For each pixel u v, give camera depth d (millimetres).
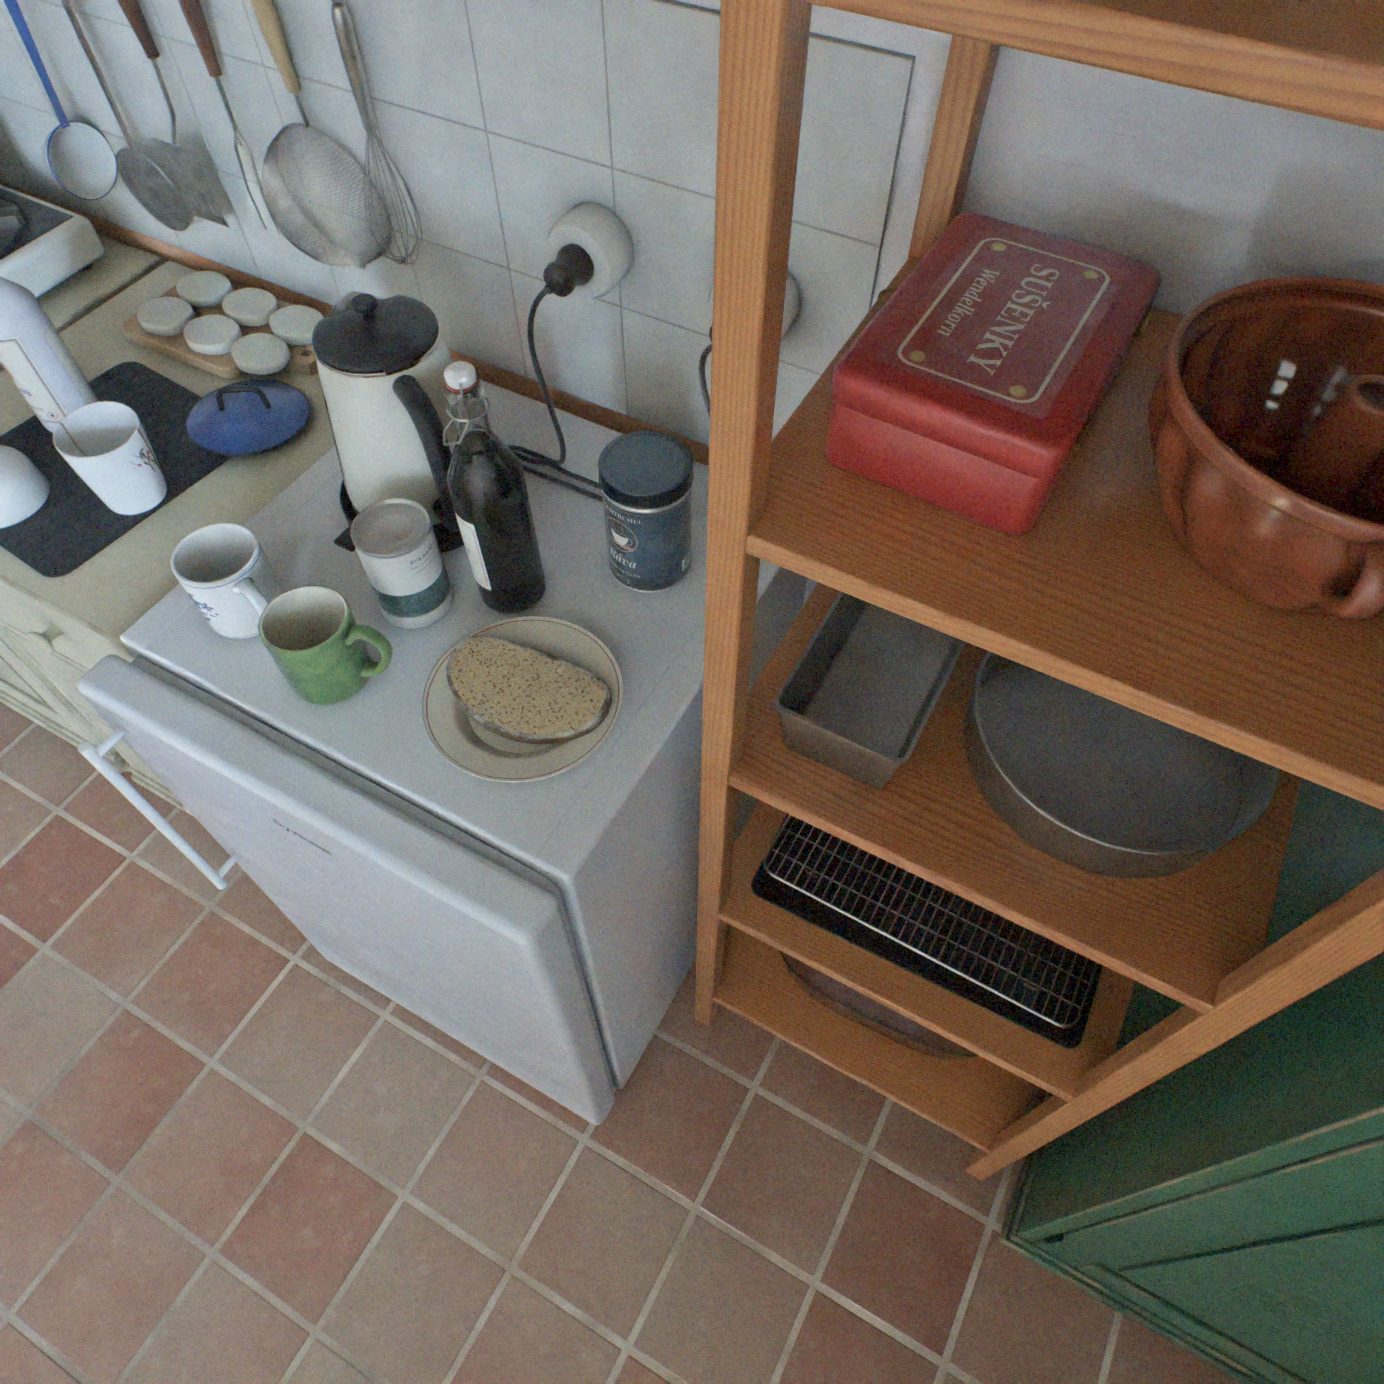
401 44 946
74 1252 1403
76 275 1382
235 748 902
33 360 1095
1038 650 575
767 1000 1451
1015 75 711
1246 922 812
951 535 628
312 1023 1588
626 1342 1342
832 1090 1529
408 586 926
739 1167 1466
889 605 609
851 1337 1345
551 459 1101
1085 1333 1347
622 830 902
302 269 1282
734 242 468
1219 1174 822
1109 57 340
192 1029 1583
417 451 946
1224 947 800
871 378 596
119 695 936
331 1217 1428
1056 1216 1171
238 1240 1411
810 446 677
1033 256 671
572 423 1156
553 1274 1387
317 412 1213
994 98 730
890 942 1150
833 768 891
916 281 654
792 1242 1410
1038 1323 1354
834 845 1222
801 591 1173
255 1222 1424
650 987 1350
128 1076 1541
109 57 1166
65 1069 1548
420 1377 1318
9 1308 1364
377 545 899
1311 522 493
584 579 1016
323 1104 1519
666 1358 1330
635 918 1096
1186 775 891
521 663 912
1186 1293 1125
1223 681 562
